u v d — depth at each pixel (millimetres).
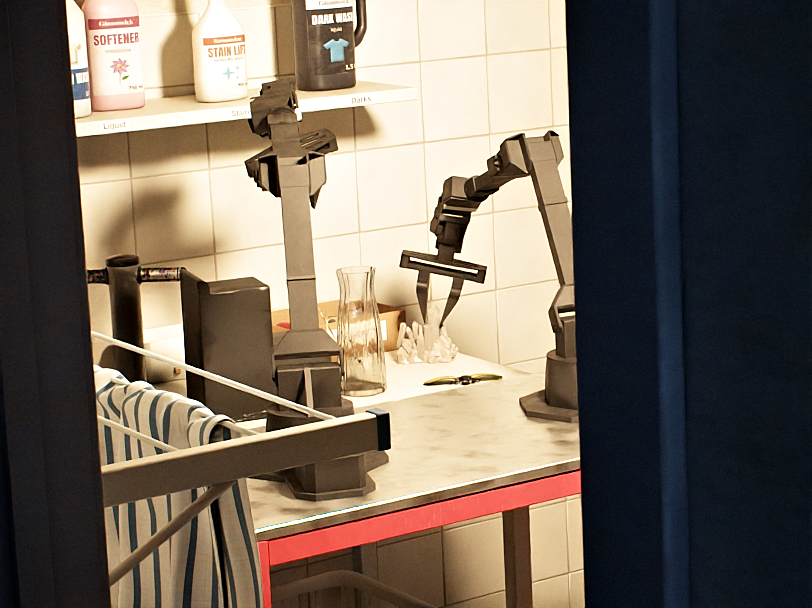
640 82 858
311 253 3207
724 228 851
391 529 3017
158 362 3804
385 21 4196
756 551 863
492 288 4421
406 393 3684
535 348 4503
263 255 4110
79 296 1707
